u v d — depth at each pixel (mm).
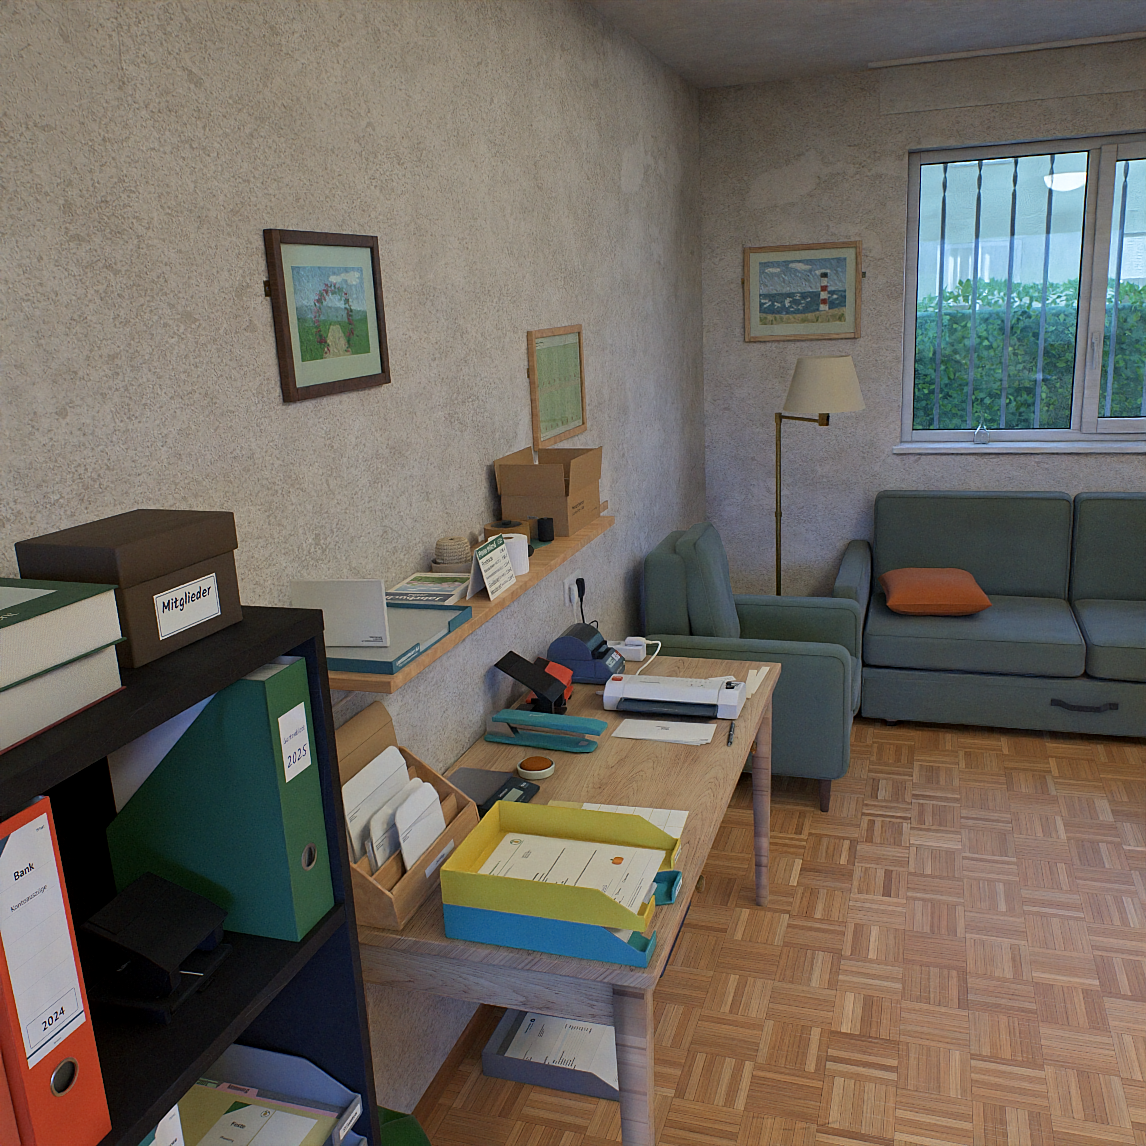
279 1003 1345
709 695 2657
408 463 2254
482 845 1931
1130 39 4205
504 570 2191
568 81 3129
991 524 4615
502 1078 2517
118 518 1134
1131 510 4433
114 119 1422
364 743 2027
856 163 4650
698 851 2032
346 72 1969
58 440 1350
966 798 3751
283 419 1815
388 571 2186
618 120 3622
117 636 941
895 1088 2426
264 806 1163
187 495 1588
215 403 1642
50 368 1334
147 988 1084
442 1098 2467
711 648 3642
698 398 5000
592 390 3448
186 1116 1338
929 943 2946
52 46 1320
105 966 1171
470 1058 2592
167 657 1054
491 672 2724
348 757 1972
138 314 1477
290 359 1797
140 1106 961
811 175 4719
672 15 3474
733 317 4980
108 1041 1050
